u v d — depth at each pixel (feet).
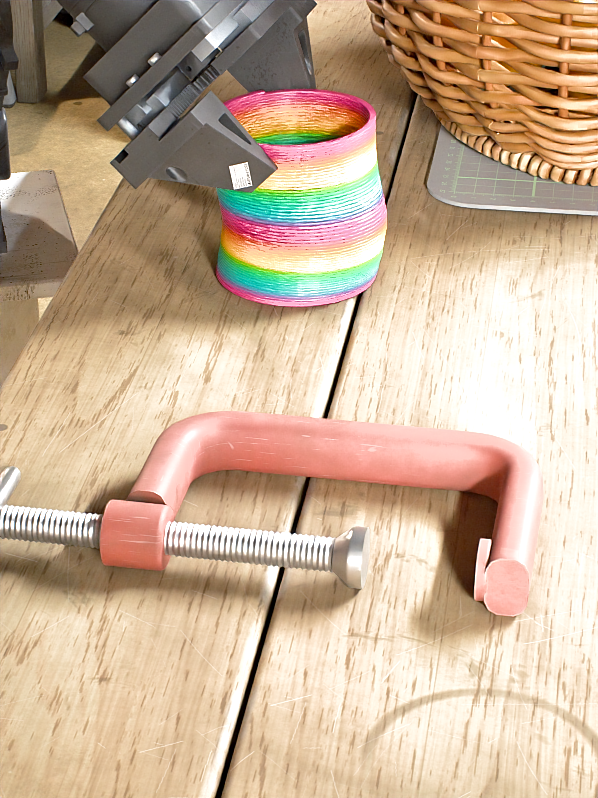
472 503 2.562
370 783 2.082
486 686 2.226
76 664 2.262
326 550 2.368
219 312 3.039
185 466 2.532
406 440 2.558
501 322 3.009
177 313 3.036
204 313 3.036
